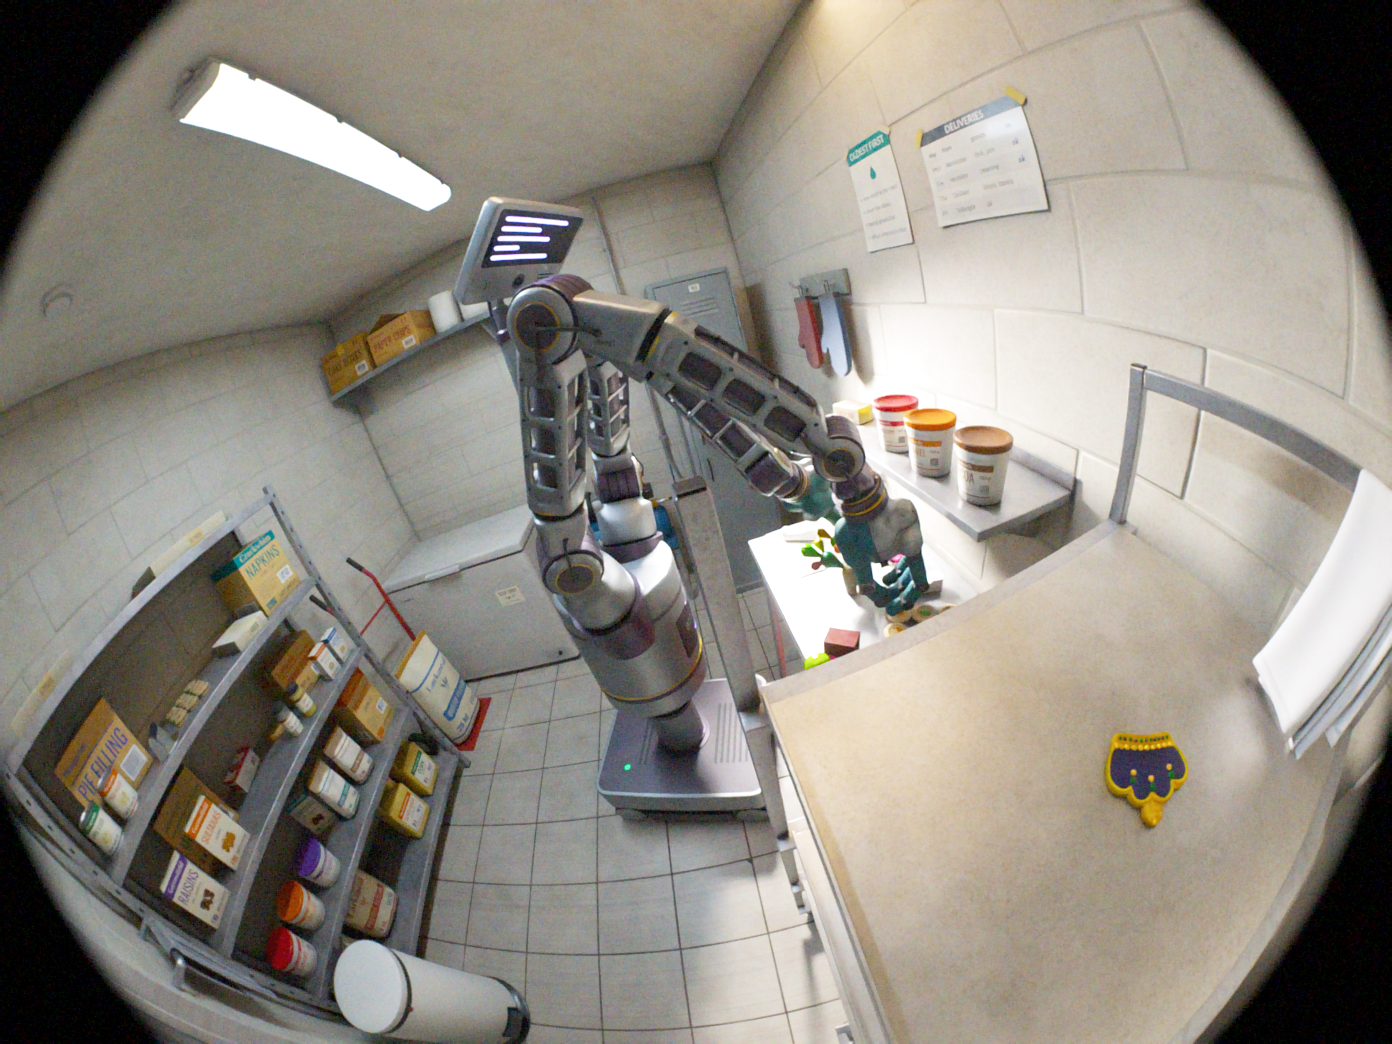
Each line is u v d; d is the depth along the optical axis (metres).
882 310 0.978
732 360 0.488
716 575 0.290
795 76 0.729
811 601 1.067
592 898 1.136
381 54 0.321
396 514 2.390
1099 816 0.148
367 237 1.177
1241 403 0.139
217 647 0.782
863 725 0.306
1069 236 0.342
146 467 0.614
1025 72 0.211
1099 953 0.068
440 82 0.527
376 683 1.780
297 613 1.374
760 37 0.656
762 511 2.295
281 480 1.415
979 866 0.171
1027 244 0.432
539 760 1.777
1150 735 0.161
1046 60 0.163
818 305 1.362
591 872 1.236
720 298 1.766
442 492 2.474
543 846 1.359
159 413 0.667
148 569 0.484
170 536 0.726
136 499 0.563
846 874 0.205
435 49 0.396
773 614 1.506
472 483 2.478
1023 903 0.132
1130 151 0.155
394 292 1.855
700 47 0.697
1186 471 0.277
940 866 0.184
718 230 1.979
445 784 1.560
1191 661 0.180
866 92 0.554
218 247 0.516
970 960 0.118
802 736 0.317
